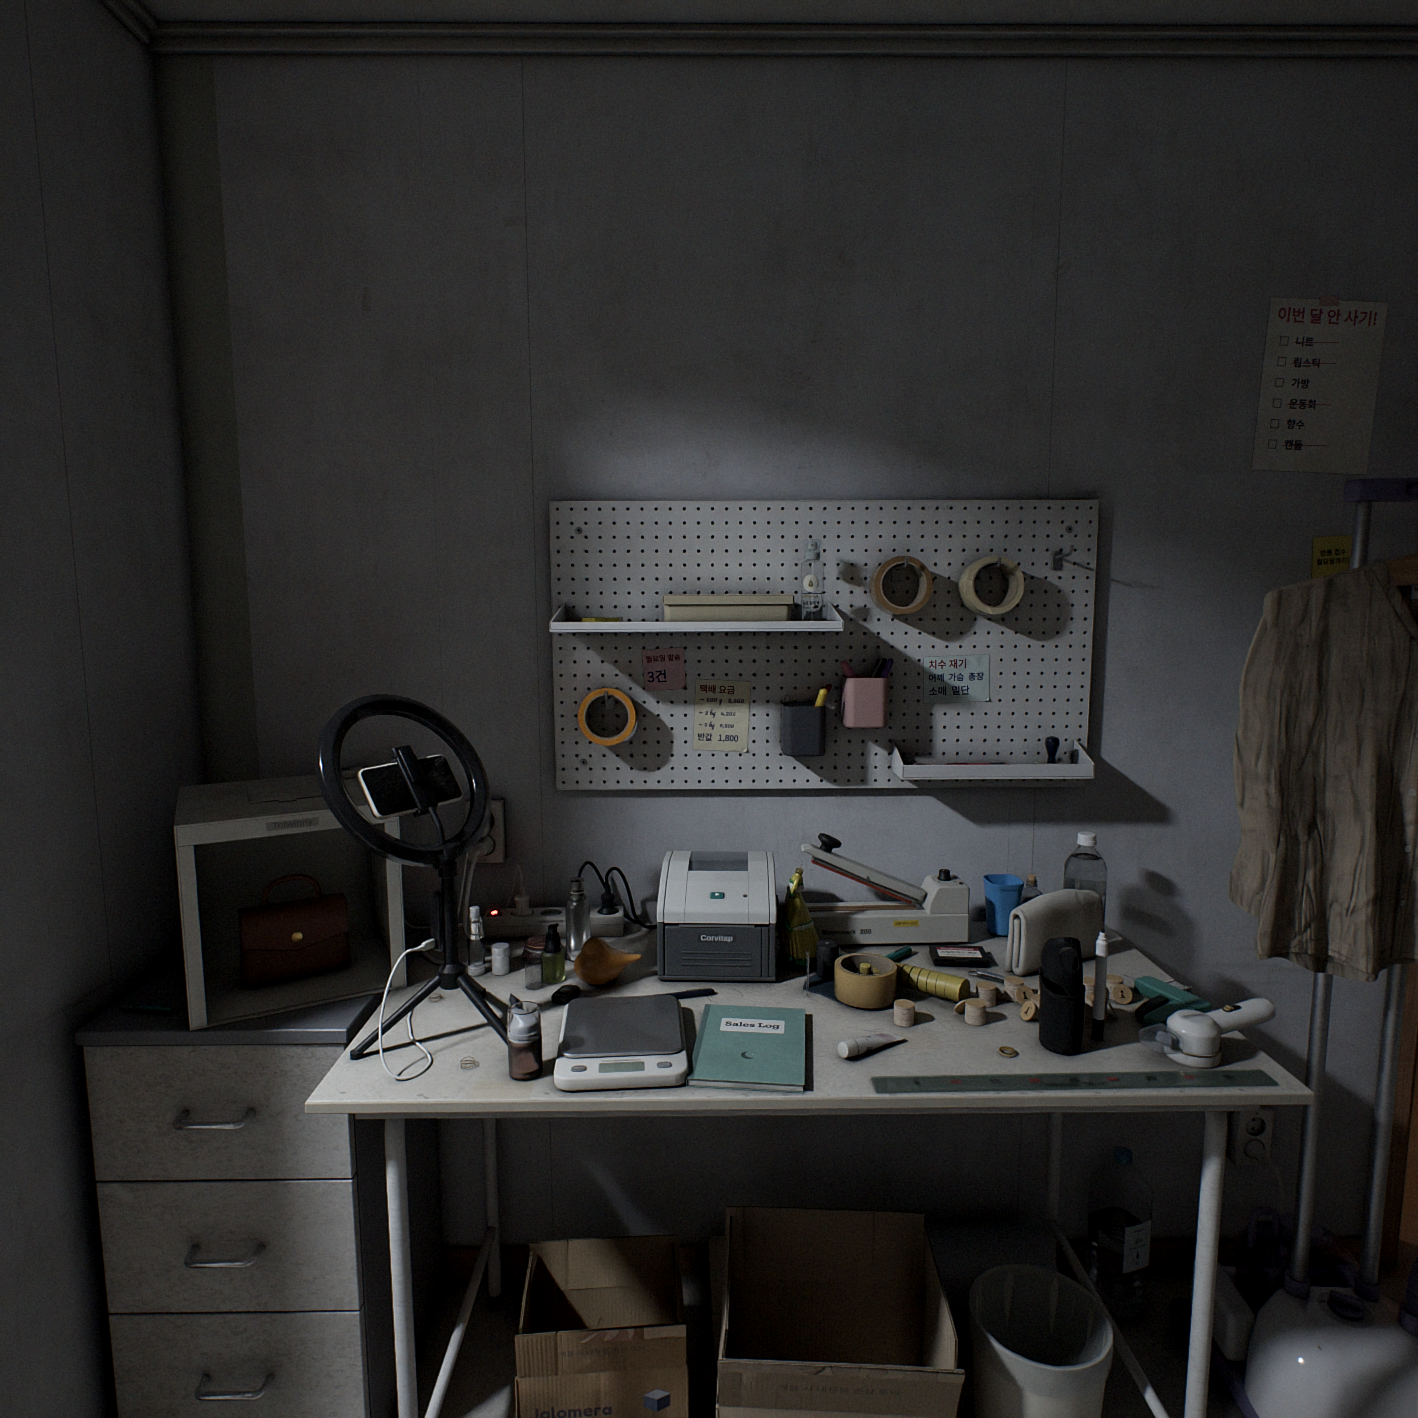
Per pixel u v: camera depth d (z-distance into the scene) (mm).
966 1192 1814
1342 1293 1453
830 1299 1532
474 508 1636
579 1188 1803
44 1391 1267
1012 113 1563
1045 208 1583
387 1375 1474
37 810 1258
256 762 1689
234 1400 1378
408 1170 1586
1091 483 1642
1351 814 1314
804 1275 1530
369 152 1559
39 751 1263
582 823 1711
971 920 1743
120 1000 1396
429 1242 1708
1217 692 1693
